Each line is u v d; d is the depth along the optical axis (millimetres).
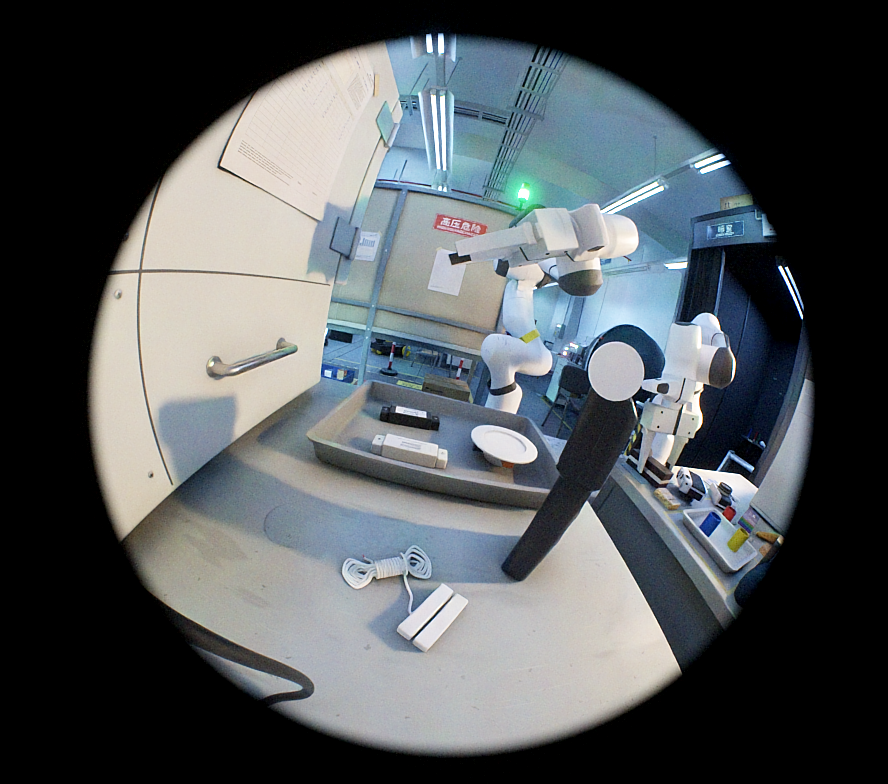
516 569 196
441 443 423
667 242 2116
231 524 159
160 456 115
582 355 4662
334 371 2214
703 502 382
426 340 1680
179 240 91
